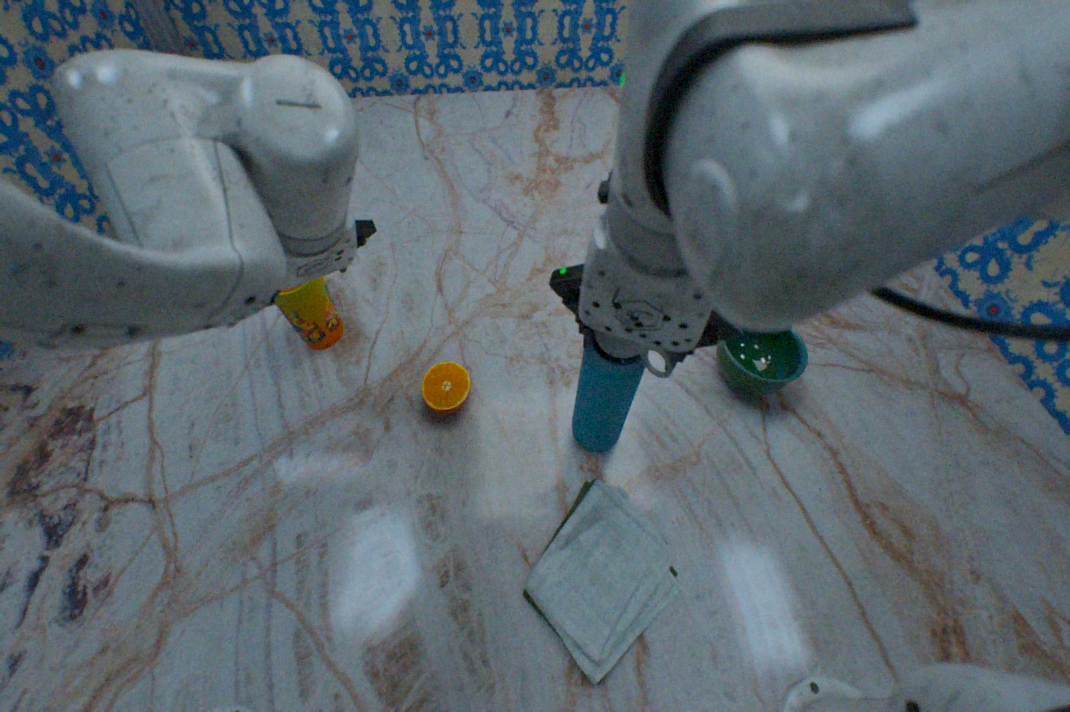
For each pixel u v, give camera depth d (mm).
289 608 470
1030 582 467
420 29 998
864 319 672
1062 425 562
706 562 486
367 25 989
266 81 245
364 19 980
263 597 476
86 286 163
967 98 107
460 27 998
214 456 570
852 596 464
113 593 482
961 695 190
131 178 210
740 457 553
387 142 986
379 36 1006
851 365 626
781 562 484
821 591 467
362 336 676
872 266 116
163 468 562
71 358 665
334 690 429
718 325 329
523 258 765
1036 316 586
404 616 463
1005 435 561
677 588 470
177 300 195
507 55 1046
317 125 255
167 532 517
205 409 610
